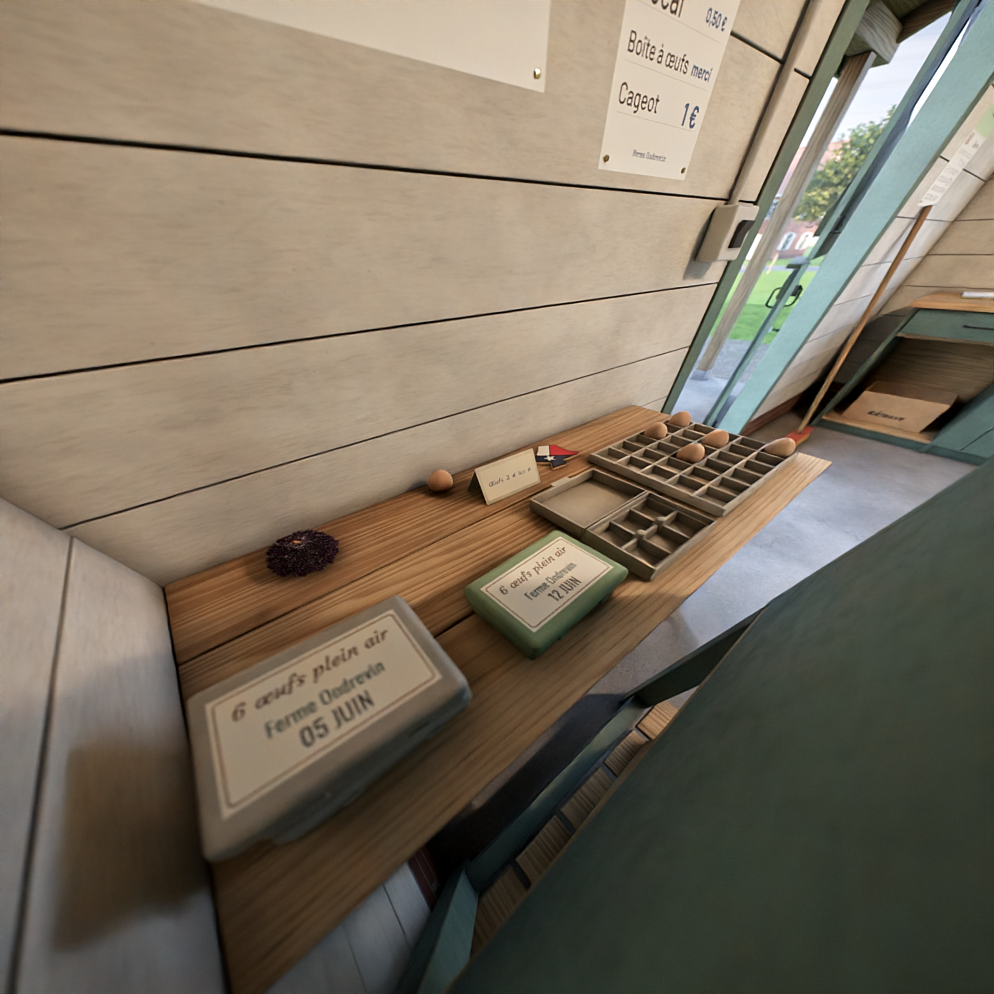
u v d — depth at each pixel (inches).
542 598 13.88
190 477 15.28
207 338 12.61
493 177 15.03
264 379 14.56
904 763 3.96
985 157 54.85
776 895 3.83
